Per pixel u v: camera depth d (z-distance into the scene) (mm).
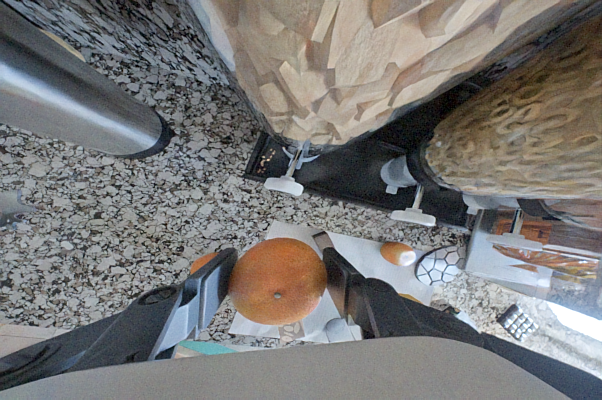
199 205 253
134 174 240
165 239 244
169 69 245
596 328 378
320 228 282
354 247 290
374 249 296
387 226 301
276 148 260
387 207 292
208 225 254
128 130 190
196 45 192
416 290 307
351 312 58
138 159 241
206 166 255
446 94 164
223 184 259
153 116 219
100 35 210
